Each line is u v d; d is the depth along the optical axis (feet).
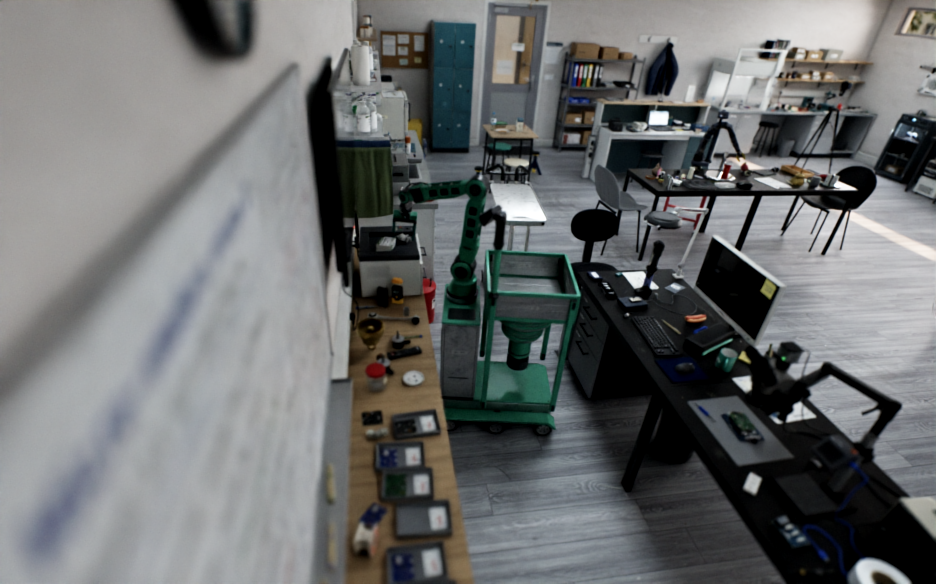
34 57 1.041
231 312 2.189
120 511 1.220
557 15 24.507
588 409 10.428
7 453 0.868
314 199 4.986
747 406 7.200
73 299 1.100
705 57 26.742
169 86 1.724
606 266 12.631
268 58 3.360
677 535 8.055
